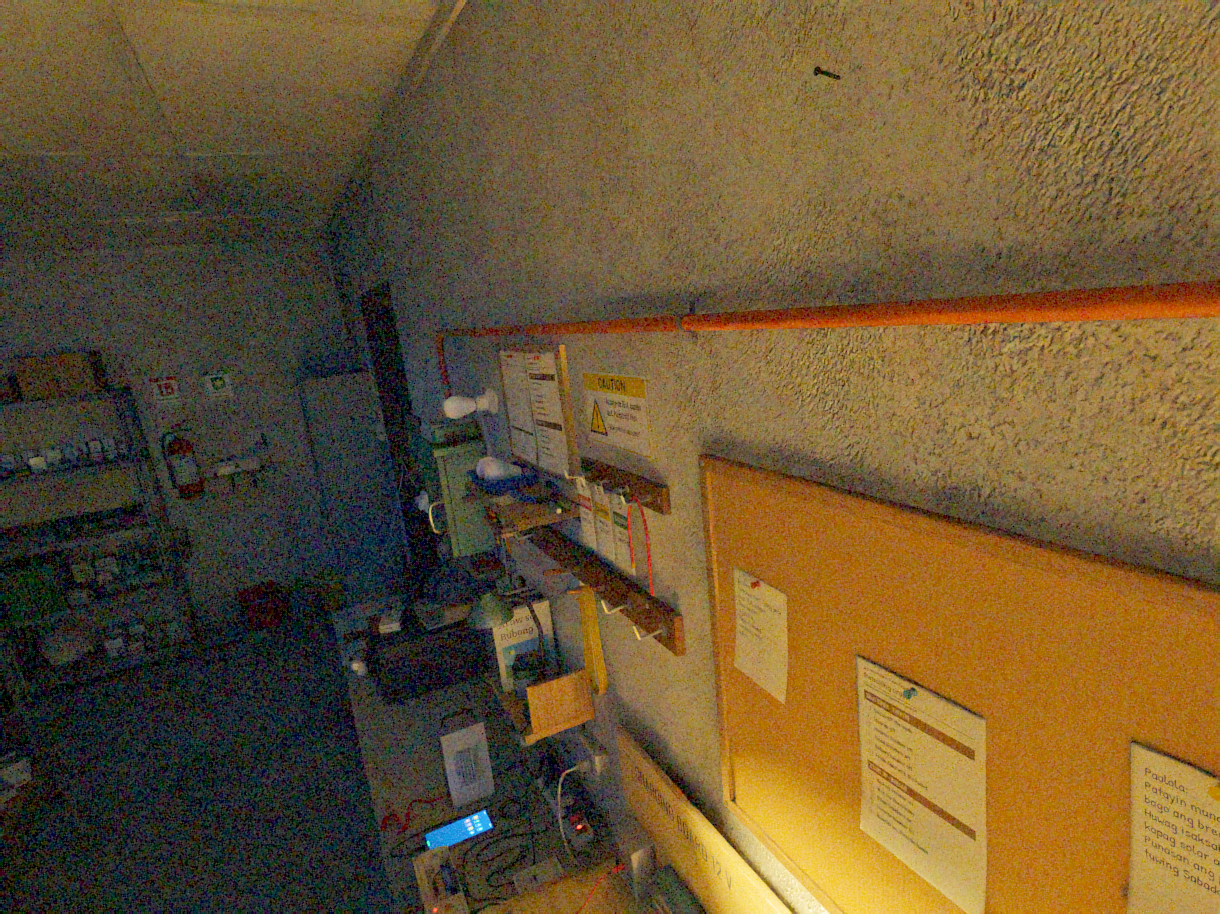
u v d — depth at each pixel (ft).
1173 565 1.443
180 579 15.090
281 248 15.270
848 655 2.371
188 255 14.547
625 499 3.860
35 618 13.387
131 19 4.564
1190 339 1.335
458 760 5.681
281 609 16.101
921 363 1.898
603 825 5.405
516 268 4.684
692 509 3.204
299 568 16.711
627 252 3.253
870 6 1.813
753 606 2.838
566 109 3.515
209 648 15.137
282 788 10.185
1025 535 1.727
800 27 2.038
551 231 4.014
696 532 3.215
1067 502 1.615
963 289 1.739
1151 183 1.340
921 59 1.715
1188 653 1.420
